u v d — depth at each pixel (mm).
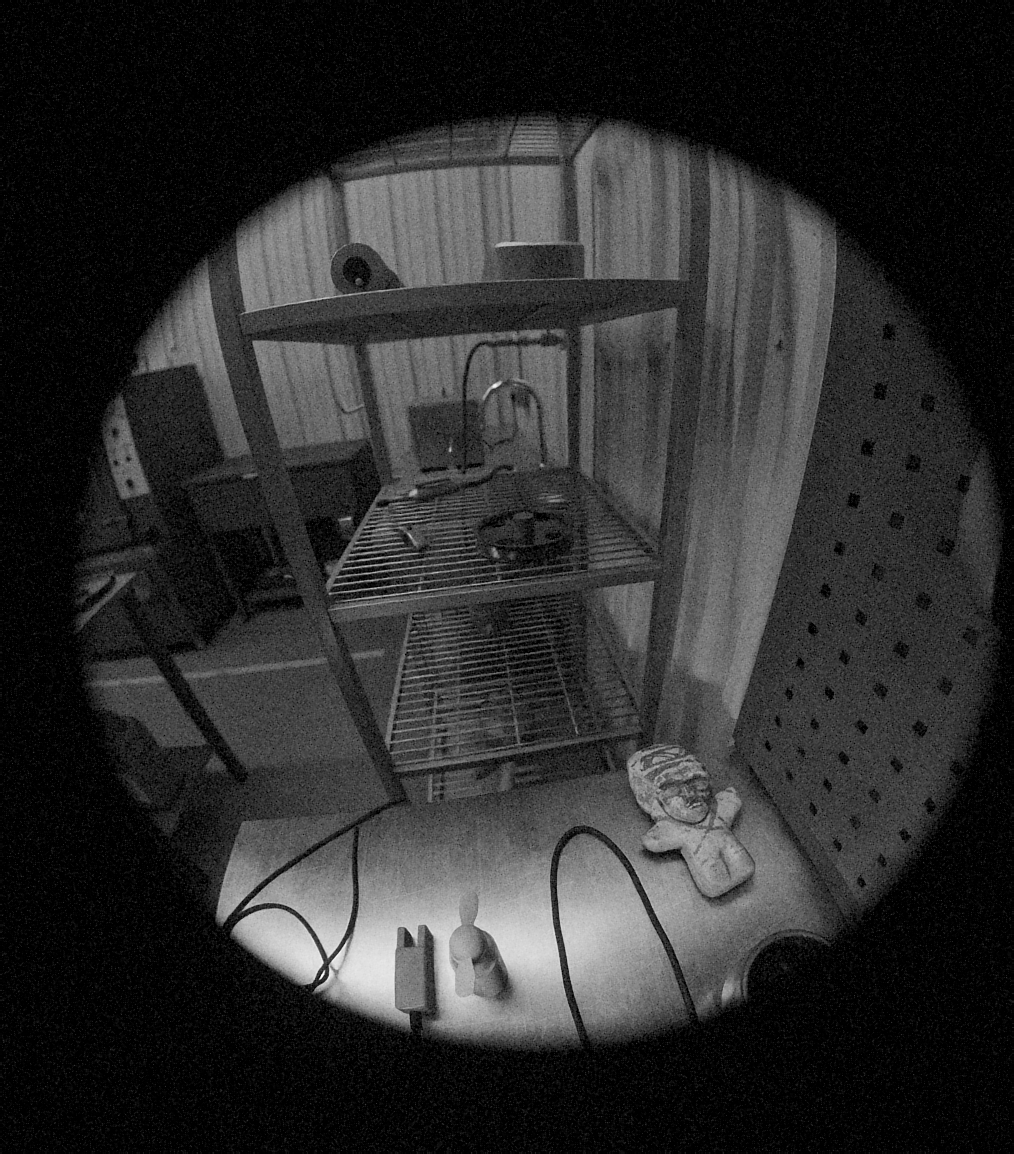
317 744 1596
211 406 2361
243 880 359
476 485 924
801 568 333
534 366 1783
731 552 513
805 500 318
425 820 426
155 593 1858
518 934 327
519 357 2005
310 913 338
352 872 372
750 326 388
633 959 304
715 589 546
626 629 930
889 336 236
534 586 542
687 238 370
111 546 1894
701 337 419
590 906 345
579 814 426
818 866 330
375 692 1850
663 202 515
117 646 2019
